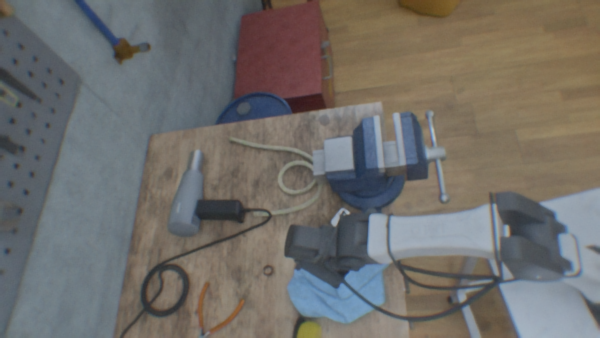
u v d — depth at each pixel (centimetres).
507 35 222.5
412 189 197.1
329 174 95.5
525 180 186.3
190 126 158.9
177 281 106.5
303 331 86.4
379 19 249.0
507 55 217.0
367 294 93.3
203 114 171.2
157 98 138.4
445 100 214.0
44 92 90.8
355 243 65.8
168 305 104.2
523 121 198.9
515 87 207.8
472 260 115.2
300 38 202.6
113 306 106.4
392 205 101.8
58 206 93.1
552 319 83.7
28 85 87.0
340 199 105.8
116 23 121.6
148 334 102.1
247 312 98.7
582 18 216.1
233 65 212.2
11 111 82.3
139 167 124.2
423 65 226.8
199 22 178.0
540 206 58.8
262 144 119.0
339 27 253.9
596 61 203.6
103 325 102.2
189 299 103.6
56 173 93.6
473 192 189.6
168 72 147.5
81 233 98.8
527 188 184.6
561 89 201.5
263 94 171.0
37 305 84.9
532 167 188.2
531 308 85.4
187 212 106.2
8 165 80.3
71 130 99.6
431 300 173.7
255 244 105.9
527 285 87.4
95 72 110.2
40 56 90.9
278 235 105.5
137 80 128.5
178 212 106.0
